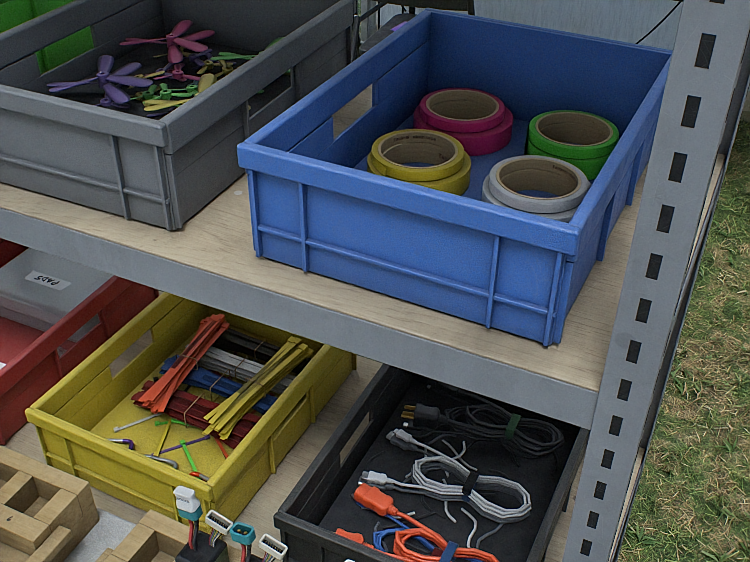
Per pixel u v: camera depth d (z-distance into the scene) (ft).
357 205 2.388
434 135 3.053
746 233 9.218
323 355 4.137
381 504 3.623
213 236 2.780
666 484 6.466
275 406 3.847
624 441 2.251
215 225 2.833
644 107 2.658
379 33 9.837
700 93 1.693
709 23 1.617
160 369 4.584
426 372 2.446
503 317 2.363
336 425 4.301
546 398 2.301
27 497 3.084
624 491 2.345
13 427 4.206
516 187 2.959
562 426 4.182
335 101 2.831
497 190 2.754
